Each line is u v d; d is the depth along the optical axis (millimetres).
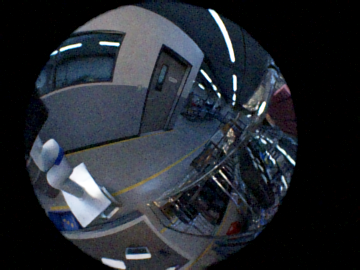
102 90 835
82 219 146
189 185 246
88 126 1007
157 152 1813
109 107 1086
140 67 921
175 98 1985
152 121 2112
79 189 253
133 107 1382
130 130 1707
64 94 428
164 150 1932
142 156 1598
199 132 3546
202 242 404
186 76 1543
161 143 2099
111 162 1249
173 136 2541
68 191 159
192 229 656
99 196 338
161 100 1802
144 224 211
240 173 173
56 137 575
